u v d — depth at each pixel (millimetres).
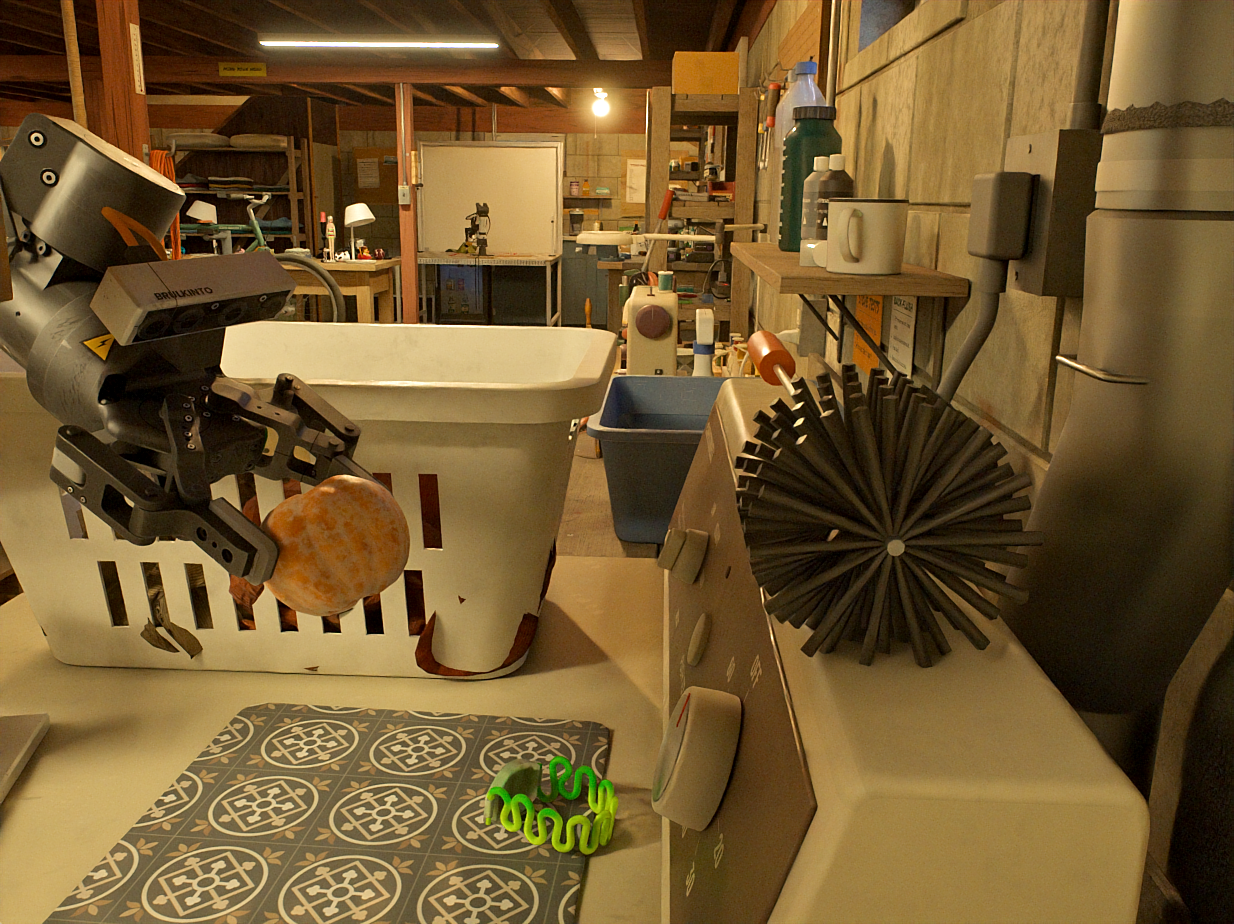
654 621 841
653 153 3596
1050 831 291
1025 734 317
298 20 6007
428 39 5506
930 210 1299
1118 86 475
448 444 658
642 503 1180
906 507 352
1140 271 465
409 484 671
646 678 741
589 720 680
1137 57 460
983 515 359
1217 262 444
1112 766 301
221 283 472
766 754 377
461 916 490
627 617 849
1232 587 595
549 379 909
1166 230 452
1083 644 559
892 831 293
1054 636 570
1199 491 473
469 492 672
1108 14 757
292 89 9023
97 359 477
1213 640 600
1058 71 867
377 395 629
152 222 519
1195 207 446
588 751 638
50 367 484
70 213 499
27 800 582
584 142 9966
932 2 1289
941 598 356
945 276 1121
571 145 9978
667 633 751
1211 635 602
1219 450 463
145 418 476
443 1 5590
